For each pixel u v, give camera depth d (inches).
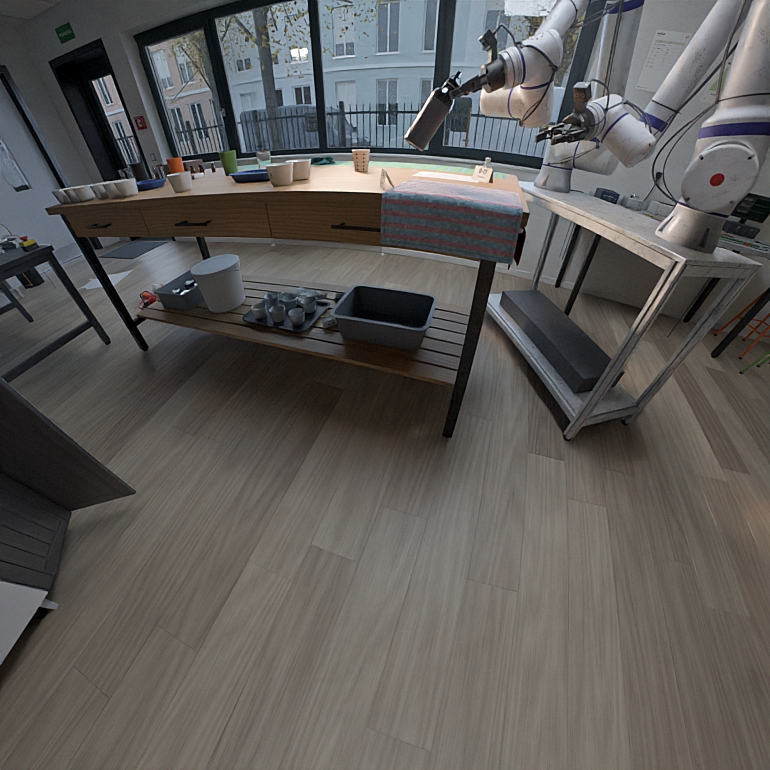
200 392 58.96
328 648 29.98
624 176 69.02
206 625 30.57
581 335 58.92
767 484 43.11
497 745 23.34
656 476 45.57
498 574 36.14
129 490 37.18
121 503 40.76
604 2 49.54
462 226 26.49
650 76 52.71
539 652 29.25
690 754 21.23
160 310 66.30
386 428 53.65
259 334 57.27
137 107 93.10
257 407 56.47
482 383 61.93
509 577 35.78
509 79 25.57
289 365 65.04
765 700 23.29
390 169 42.95
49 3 70.31
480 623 31.96
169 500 41.95
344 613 32.88
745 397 60.36
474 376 63.37
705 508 40.71
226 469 46.66
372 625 31.98
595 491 44.19
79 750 20.77
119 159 122.33
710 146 20.82
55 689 23.82
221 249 122.34
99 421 52.43
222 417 54.42
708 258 27.53
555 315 64.20
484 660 29.05
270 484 45.27
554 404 58.01
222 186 35.96
